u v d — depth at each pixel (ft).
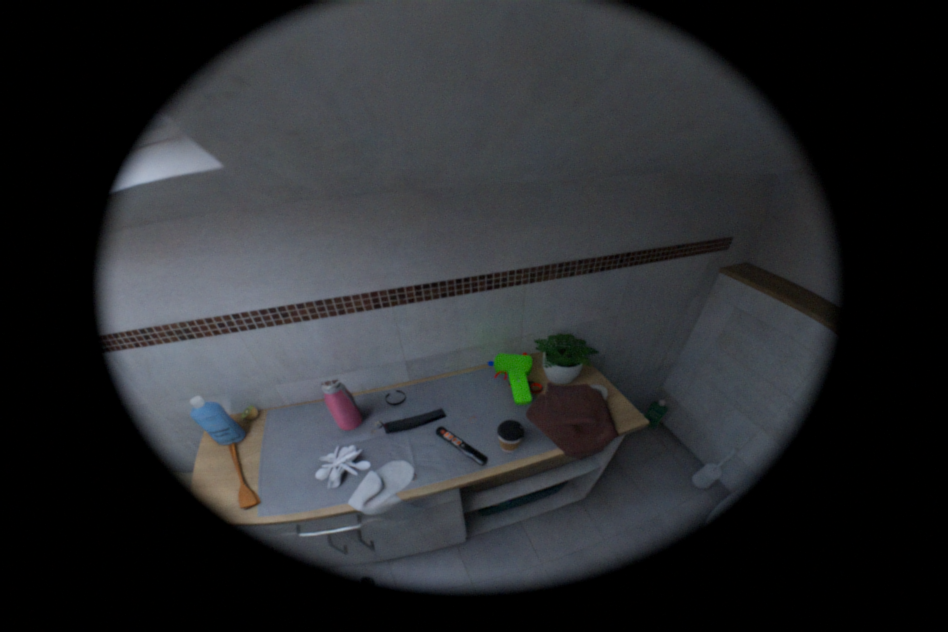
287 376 2.978
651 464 4.958
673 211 3.290
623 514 4.219
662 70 1.143
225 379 2.785
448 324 3.206
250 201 1.977
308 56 0.828
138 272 2.062
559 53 1.001
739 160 2.708
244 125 1.117
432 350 3.343
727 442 4.346
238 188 1.721
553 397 3.054
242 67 0.792
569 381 3.322
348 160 1.659
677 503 4.248
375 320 2.917
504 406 3.133
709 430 4.681
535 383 3.344
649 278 3.739
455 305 3.095
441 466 2.556
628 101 1.413
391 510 2.311
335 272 2.569
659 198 3.132
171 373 2.572
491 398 3.234
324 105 1.111
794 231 3.500
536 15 0.796
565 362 3.062
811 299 3.241
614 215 3.083
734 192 3.421
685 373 5.045
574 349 3.158
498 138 1.688
